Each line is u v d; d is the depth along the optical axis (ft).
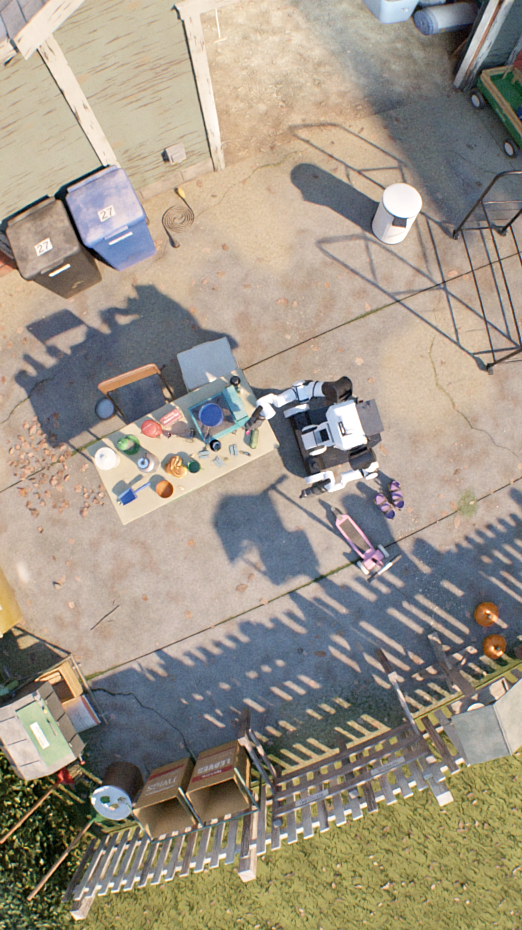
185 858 13.067
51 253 12.764
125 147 12.740
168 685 15.950
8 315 15.979
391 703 15.837
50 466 15.975
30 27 6.712
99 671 15.986
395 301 15.771
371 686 15.845
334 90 15.745
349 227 15.781
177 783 14.229
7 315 15.979
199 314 15.874
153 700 15.961
